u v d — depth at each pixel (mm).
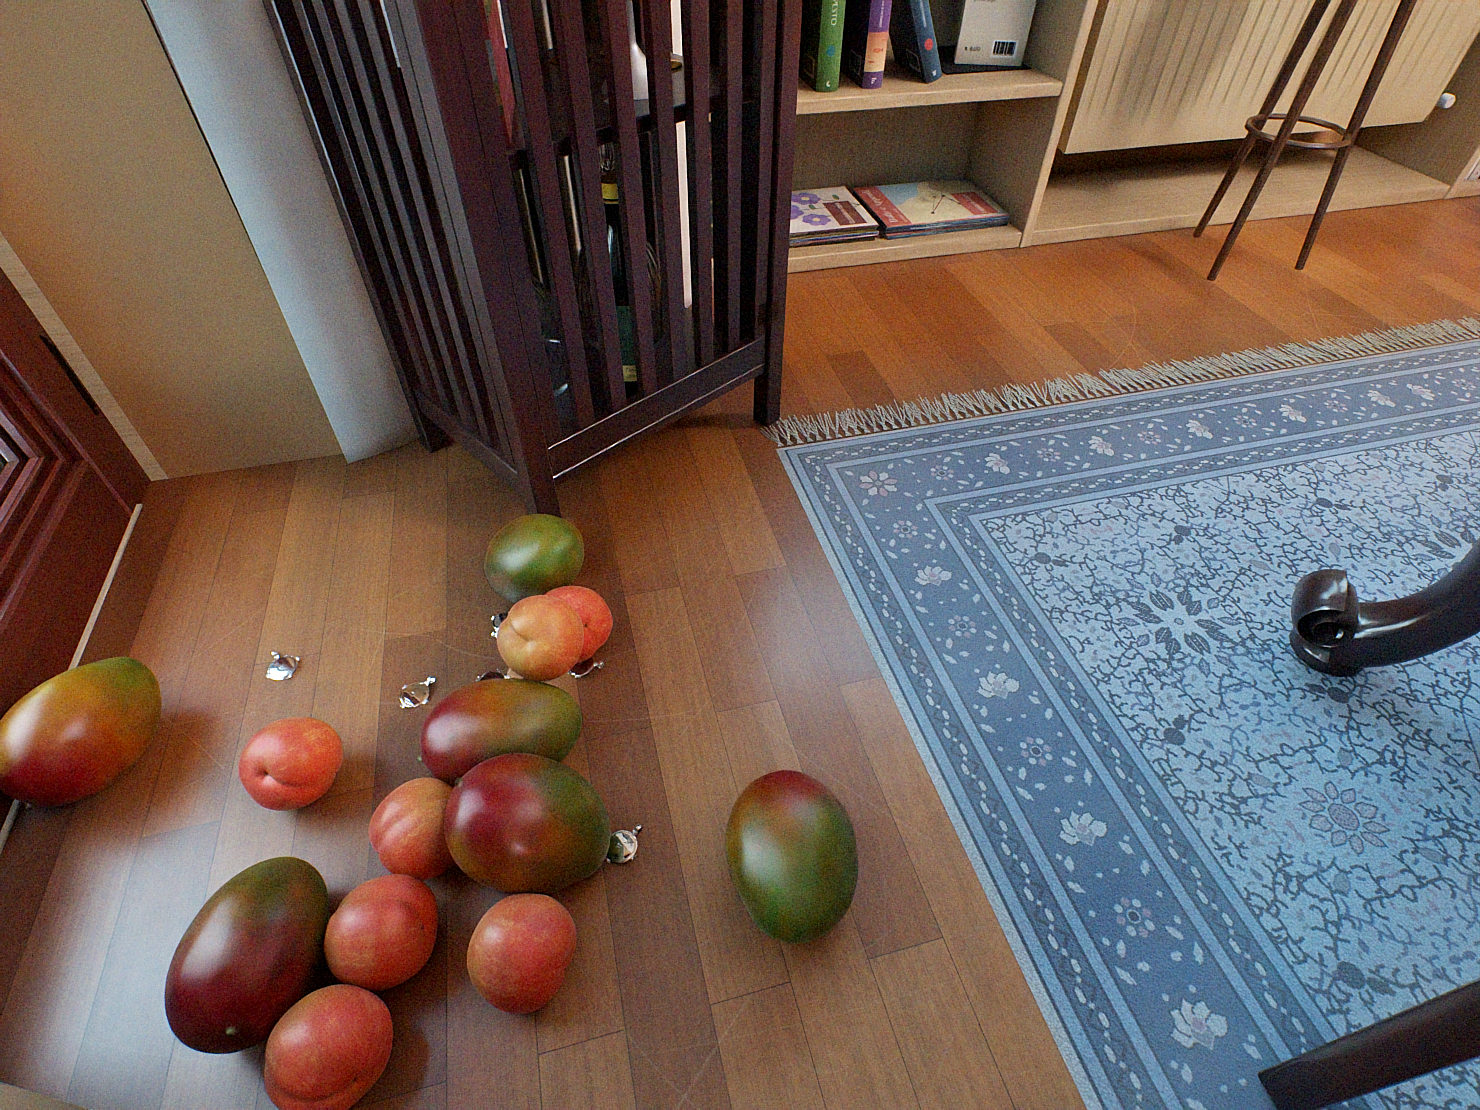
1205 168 1836
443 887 683
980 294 1453
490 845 601
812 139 1607
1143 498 1046
